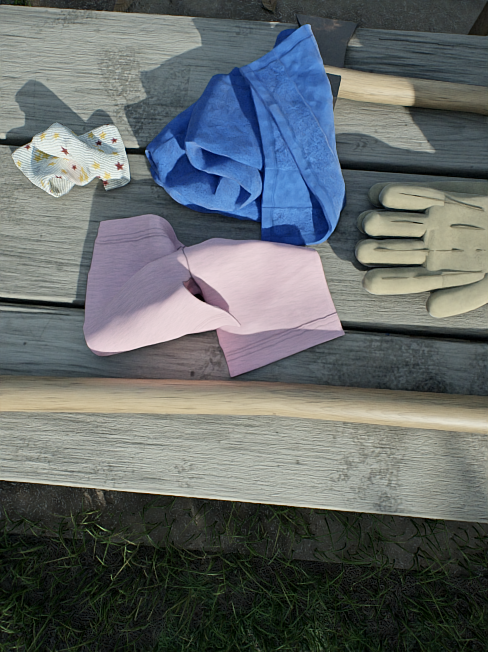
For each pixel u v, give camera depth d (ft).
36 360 1.362
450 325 1.372
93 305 1.375
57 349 1.368
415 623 3.300
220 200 1.342
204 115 1.363
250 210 1.397
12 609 3.339
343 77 1.428
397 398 1.230
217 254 1.291
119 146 1.456
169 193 1.378
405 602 3.326
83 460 1.308
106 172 1.401
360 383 1.342
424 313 1.379
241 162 1.332
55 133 1.367
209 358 1.359
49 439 1.320
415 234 1.314
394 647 3.269
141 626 3.286
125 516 3.460
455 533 3.419
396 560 3.388
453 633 3.192
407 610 3.316
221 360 1.358
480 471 1.294
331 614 3.316
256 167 1.338
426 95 1.430
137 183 1.465
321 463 1.302
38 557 3.403
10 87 1.532
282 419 1.325
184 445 1.314
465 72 1.529
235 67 1.517
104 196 1.457
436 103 1.447
